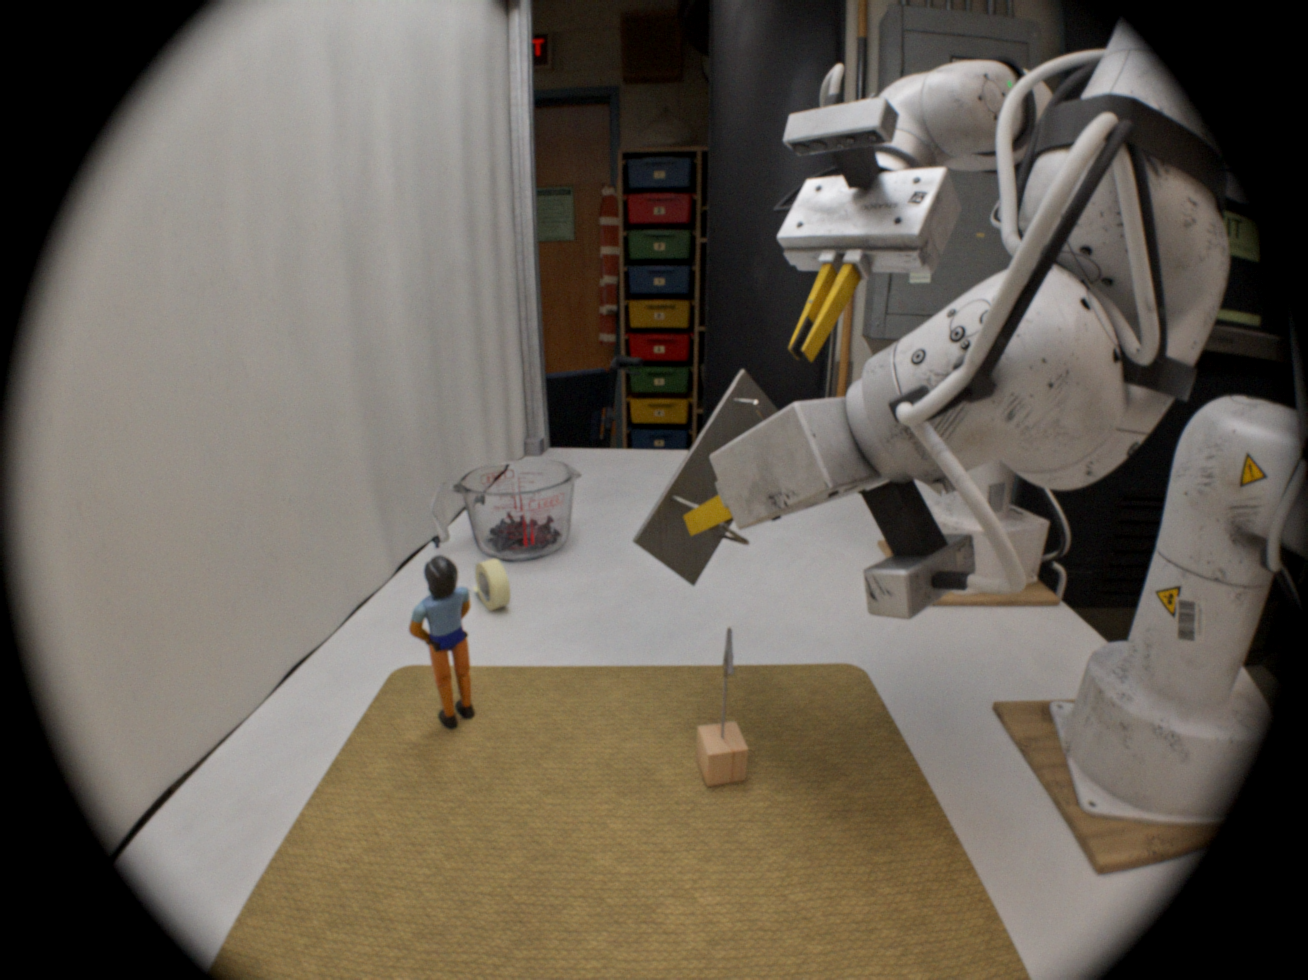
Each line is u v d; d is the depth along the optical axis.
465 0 0.858
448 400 0.900
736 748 0.400
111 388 0.335
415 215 0.753
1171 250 0.222
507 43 1.068
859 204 0.465
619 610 0.648
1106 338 0.222
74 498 0.312
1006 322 0.211
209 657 0.425
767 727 0.462
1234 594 0.301
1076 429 0.241
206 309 0.418
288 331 0.516
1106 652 0.409
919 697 0.499
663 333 3.141
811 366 1.680
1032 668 0.531
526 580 0.718
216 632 0.432
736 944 0.293
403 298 0.737
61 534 0.302
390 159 0.680
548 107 2.930
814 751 0.435
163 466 0.381
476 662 0.553
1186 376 0.245
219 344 0.435
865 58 1.259
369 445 0.668
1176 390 0.244
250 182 0.448
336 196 0.574
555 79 2.817
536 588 0.698
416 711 0.477
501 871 0.336
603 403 2.032
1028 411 0.238
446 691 0.446
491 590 0.626
